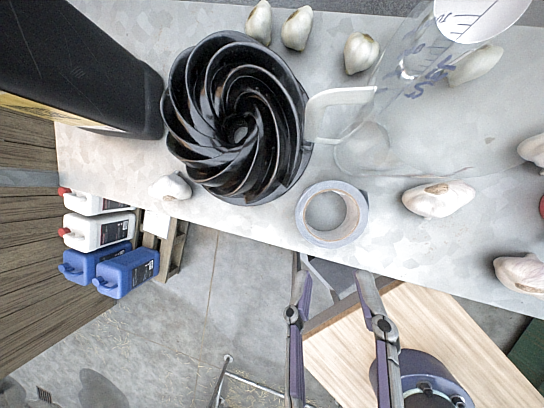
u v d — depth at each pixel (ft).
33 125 2.601
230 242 3.765
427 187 0.661
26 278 2.928
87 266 2.918
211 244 3.867
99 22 0.872
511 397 0.959
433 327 0.965
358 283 0.333
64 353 5.825
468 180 0.708
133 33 0.850
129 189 1.038
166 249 3.552
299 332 0.305
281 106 0.576
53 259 3.220
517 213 0.699
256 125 0.595
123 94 0.693
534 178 0.667
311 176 0.823
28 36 0.444
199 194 0.955
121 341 5.131
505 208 0.703
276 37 0.738
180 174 0.953
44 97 0.507
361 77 0.708
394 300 0.977
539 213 0.685
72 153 1.066
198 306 4.296
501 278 0.705
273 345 4.092
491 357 0.937
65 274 2.789
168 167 0.959
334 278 2.617
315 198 0.840
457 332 0.946
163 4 0.798
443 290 0.811
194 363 4.723
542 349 2.674
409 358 0.963
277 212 0.890
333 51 0.709
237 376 4.060
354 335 1.068
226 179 0.628
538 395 0.930
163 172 0.971
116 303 4.821
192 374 4.825
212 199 0.946
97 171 1.057
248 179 0.601
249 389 4.522
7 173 0.926
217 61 0.539
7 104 0.605
